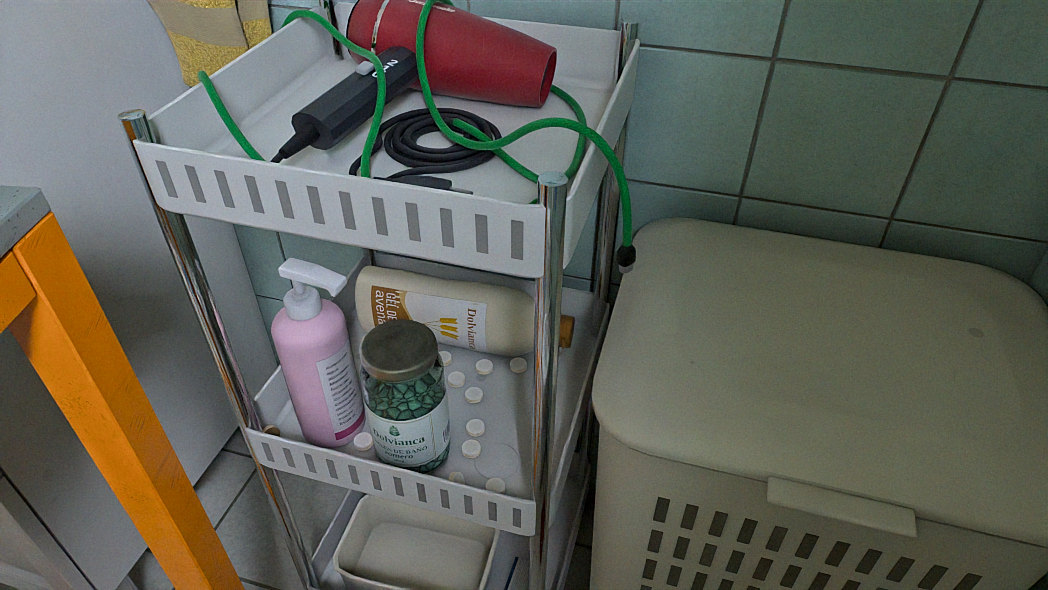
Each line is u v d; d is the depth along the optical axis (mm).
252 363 1121
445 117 619
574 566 1074
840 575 589
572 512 1060
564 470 695
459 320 821
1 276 377
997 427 531
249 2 724
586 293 868
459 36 622
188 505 580
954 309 632
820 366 579
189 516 583
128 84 782
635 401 557
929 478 502
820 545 570
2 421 708
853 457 515
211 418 1043
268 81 656
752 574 627
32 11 658
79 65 717
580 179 460
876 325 616
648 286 662
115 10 747
